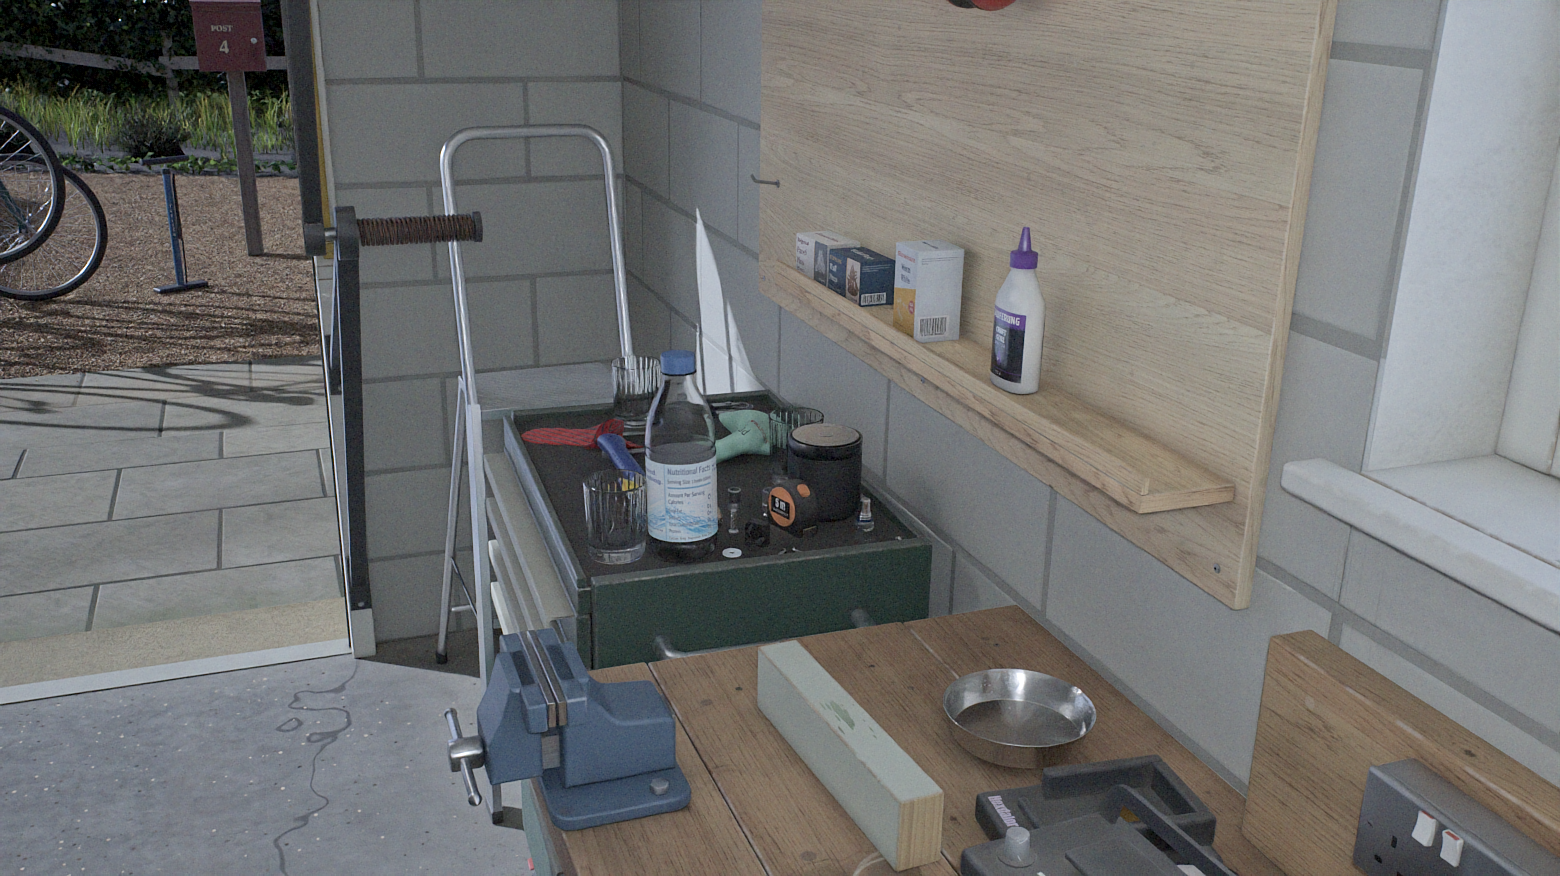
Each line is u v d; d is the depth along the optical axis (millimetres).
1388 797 1023
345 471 3238
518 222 3253
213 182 9835
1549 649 990
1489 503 1081
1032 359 1485
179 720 3119
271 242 7969
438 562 3454
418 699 3218
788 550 1790
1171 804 1238
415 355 3269
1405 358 1121
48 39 13286
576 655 1296
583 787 1290
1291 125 1148
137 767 2942
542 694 1230
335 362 3090
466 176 3178
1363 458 1141
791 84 2182
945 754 1379
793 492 1814
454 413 3346
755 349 2537
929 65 1738
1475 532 1026
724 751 1378
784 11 2179
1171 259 1316
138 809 2802
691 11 2693
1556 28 1066
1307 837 1177
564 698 1223
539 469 2049
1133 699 1494
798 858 1219
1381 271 1101
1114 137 1383
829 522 1879
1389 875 1030
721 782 1327
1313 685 1150
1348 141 1120
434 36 3060
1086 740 1408
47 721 3108
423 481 3374
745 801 1298
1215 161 1242
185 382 5459
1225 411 1264
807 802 1298
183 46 13080
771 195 2317
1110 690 1504
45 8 12805
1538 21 1058
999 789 1323
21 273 6541
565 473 2035
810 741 1338
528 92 3167
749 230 2502
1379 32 1079
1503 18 1046
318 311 3156
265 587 3763
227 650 3426
